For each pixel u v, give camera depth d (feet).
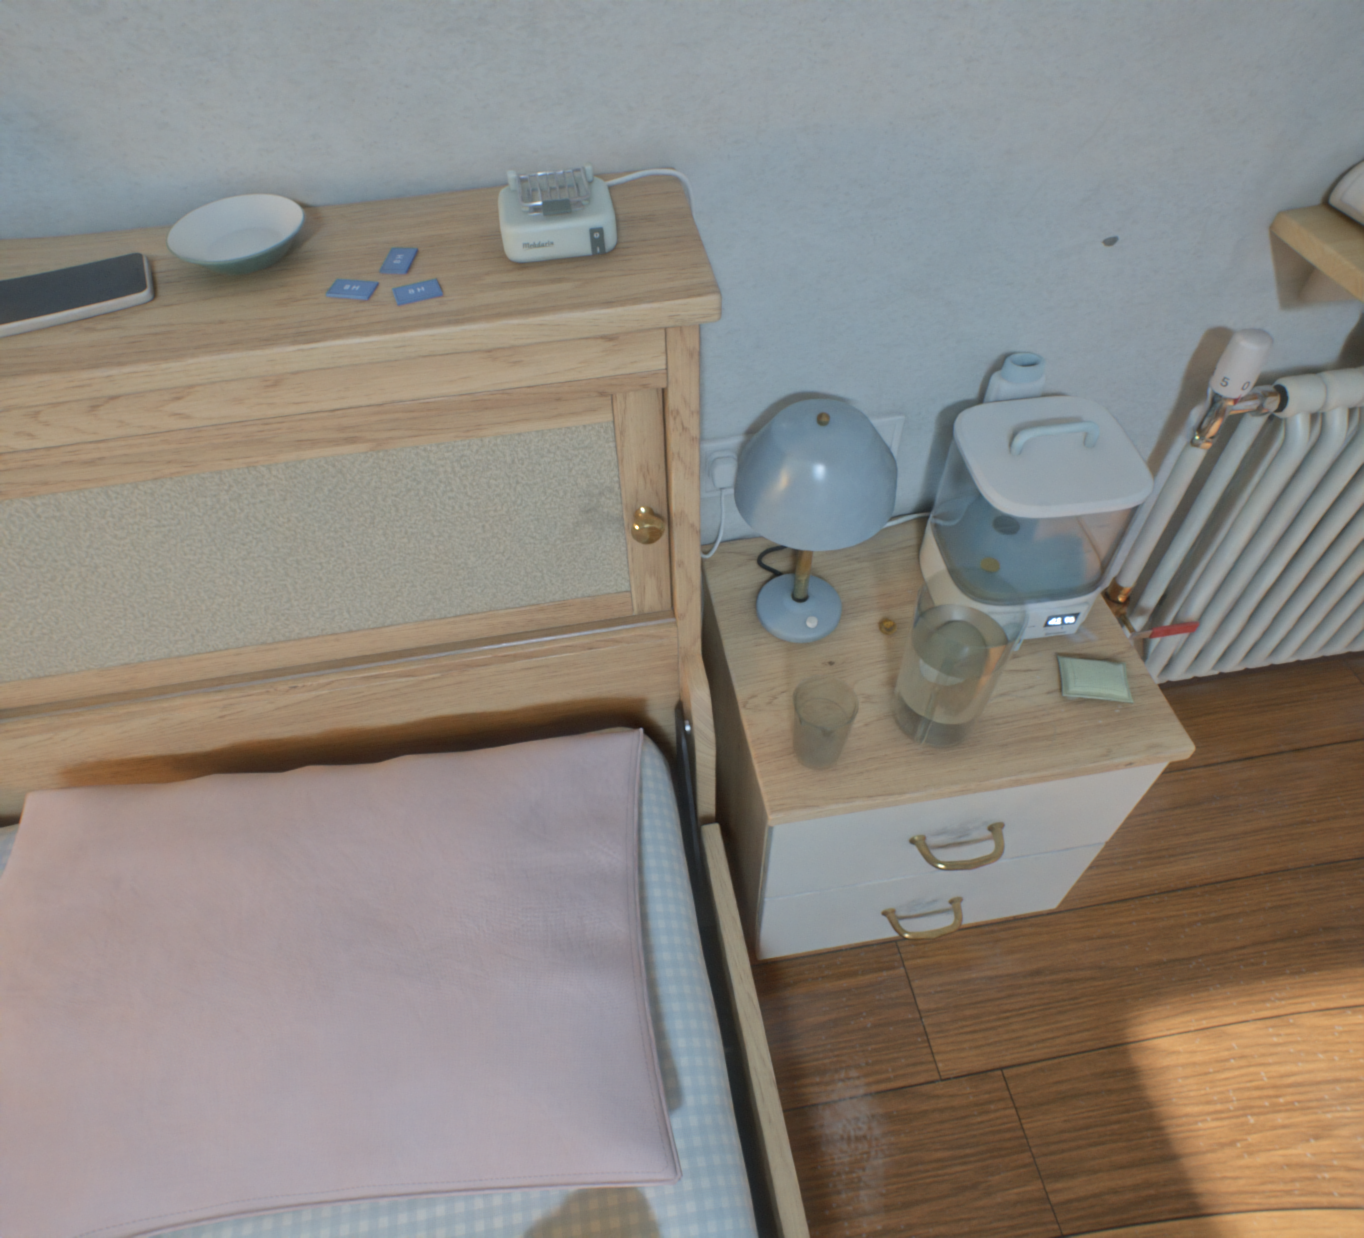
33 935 2.637
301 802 2.859
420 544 2.877
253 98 2.361
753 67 2.504
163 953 2.529
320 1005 2.415
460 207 2.539
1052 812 3.498
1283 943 4.564
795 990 4.503
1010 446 3.140
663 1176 2.346
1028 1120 4.109
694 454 2.661
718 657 3.972
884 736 3.271
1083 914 4.692
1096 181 2.933
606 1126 2.349
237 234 2.437
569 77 2.447
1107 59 2.645
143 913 2.631
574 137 2.569
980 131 2.745
